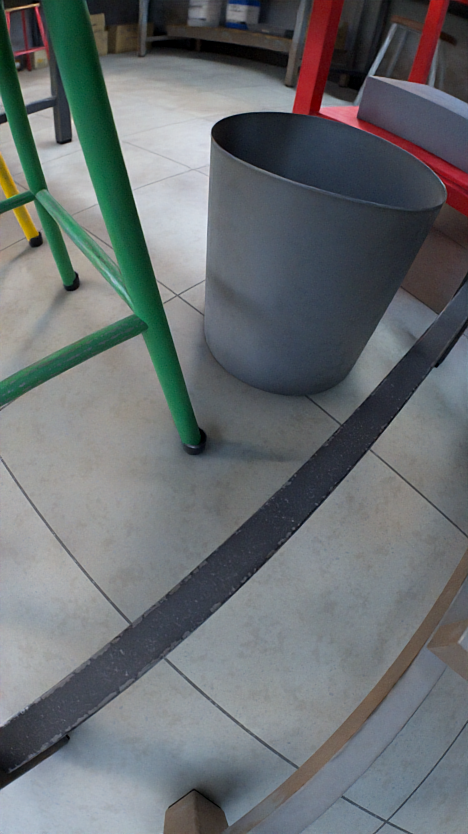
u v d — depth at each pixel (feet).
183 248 2.160
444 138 1.738
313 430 1.610
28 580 1.184
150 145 3.020
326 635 1.191
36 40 5.834
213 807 0.775
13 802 0.725
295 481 0.910
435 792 0.836
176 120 3.486
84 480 1.404
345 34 4.832
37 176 1.235
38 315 1.805
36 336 1.734
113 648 0.678
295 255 1.093
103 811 0.776
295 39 4.338
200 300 1.939
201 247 2.179
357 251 1.039
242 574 0.788
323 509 1.436
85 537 1.295
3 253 2.058
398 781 0.881
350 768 0.565
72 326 1.782
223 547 0.815
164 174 2.682
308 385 1.627
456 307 1.337
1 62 0.745
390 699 0.652
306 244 1.048
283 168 1.517
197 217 2.356
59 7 0.350
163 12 6.889
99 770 0.866
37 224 2.233
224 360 1.683
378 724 0.621
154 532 1.334
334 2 1.300
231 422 1.593
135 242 0.786
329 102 4.779
